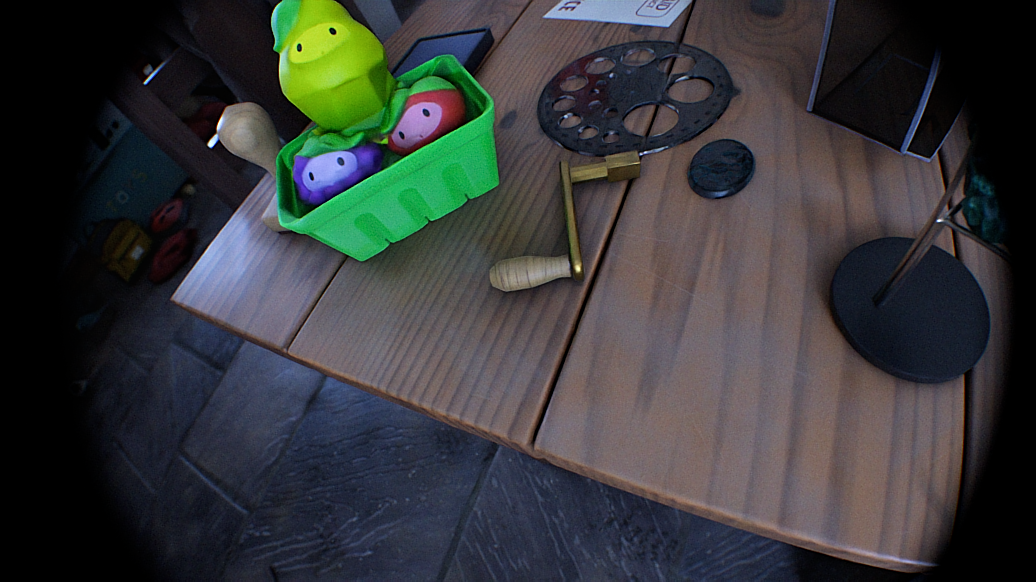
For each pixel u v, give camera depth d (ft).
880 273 0.473
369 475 3.181
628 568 2.429
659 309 0.548
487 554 2.674
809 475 0.406
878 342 0.435
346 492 3.154
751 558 2.281
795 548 2.240
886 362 0.422
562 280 0.612
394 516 2.962
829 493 0.392
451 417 0.550
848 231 0.531
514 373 0.556
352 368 0.631
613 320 0.557
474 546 2.720
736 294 0.530
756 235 0.566
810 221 0.554
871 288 0.468
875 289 0.466
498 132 0.841
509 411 0.530
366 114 0.645
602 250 0.629
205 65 1.566
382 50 0.607
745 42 0.798
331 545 2.961
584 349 0.547
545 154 0.767
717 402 0.470
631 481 0.453
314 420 3.576
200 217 6.103
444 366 0.590
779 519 0.394
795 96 0.684
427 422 3.285
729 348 0.497
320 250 0.800
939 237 0.489
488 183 0.733
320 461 3.352
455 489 2.953
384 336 0.647
